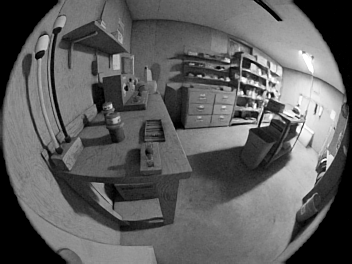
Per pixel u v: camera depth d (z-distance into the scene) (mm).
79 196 329
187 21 1467
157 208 718
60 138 282
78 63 368
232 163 1469
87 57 441
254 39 1495
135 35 1490
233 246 440
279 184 950
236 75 2142
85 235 199
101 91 752
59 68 228
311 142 1536
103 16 389
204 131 2321
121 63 1239
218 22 1291
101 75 711
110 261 61
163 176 290
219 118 2346
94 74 591
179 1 768
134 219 599
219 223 713
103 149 357
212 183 1178
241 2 462
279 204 676
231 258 315
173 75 2088
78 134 428
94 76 596
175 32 1610
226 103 2190
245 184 1104
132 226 666
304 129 1683
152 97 1121
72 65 306
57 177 223
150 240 564
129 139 430
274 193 854
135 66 1833
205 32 1674
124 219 579
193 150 1751
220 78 2110
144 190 700
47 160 181
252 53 2034
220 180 1211
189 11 1058
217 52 1944
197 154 1665
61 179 244
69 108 365
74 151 278
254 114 2955
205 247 497
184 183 1190
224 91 2044
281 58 1719
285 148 1368
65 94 319
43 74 139
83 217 276
